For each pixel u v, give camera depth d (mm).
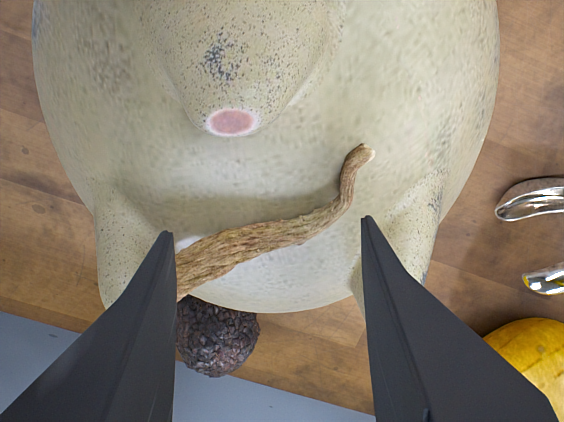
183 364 666
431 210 314
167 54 259
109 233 302
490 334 499
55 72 302
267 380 552
